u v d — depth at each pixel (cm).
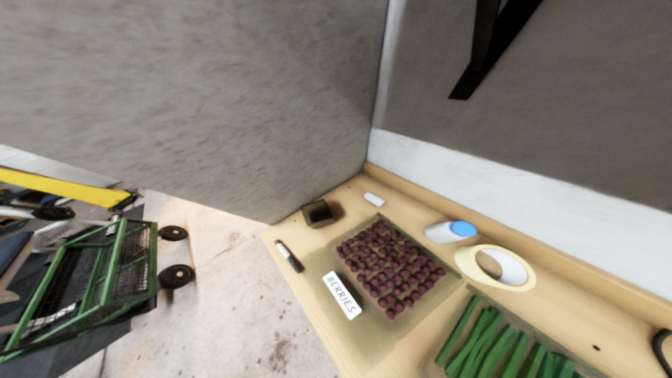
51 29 8.6
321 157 33.3
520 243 27.8
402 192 44.2
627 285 21.0
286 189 34.7
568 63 12.8
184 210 171.2
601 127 14.0
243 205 30.1
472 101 19.2
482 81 17.2
